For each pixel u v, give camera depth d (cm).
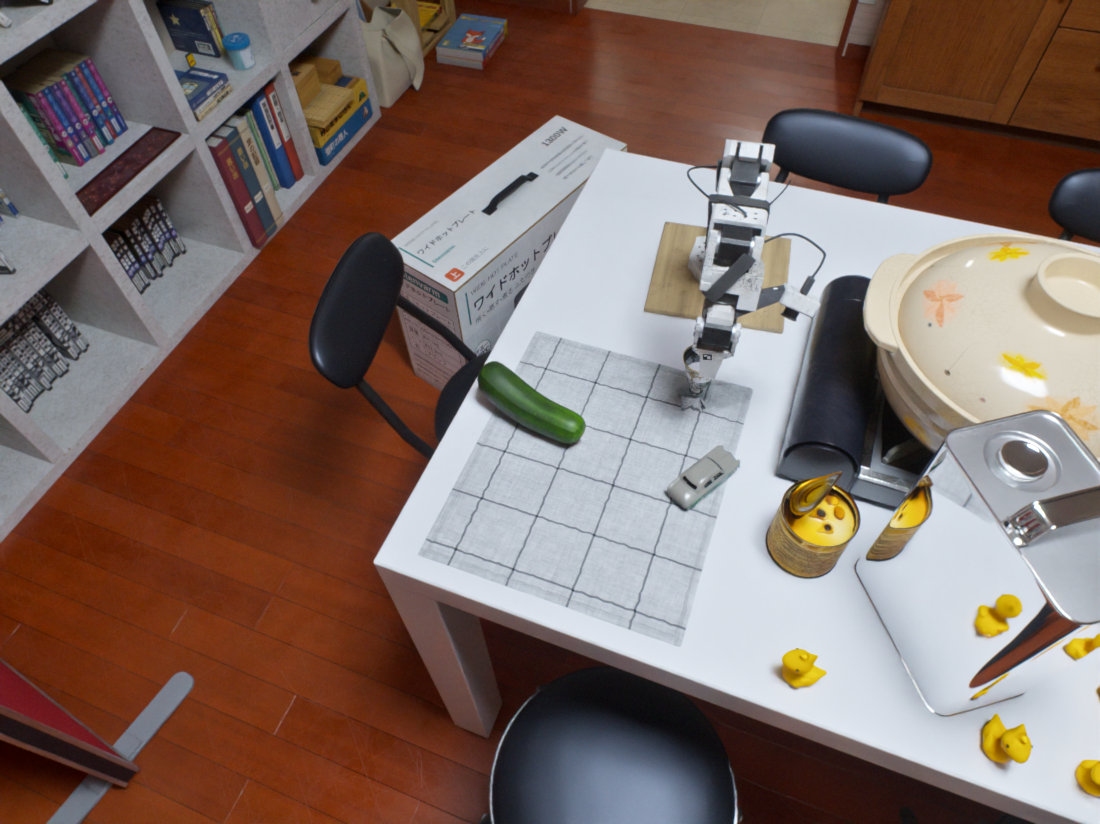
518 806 89.1
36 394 180.8
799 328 99.1
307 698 140.7
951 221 111.0
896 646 73.3
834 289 93.3
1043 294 67.5
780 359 96.1
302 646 146.7
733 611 76.4
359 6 258.7
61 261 157.1
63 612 152.2
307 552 158.7
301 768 133.5
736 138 242.7
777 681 72.1
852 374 83.8
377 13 256.4
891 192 130.1
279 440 176.2
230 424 179.4
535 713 95.7
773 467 86.4
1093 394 65.0
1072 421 65.0
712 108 253.3
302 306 202.5
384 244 117.7
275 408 182.0
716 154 237.9
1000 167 230.0
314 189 232.1
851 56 269.3
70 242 157.9
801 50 273.9
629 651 74.2
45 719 115.4
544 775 90.7
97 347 190.8
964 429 60.3
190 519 164.3
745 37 280.6
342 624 149.1
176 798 131.1
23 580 156.7
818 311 93.6
